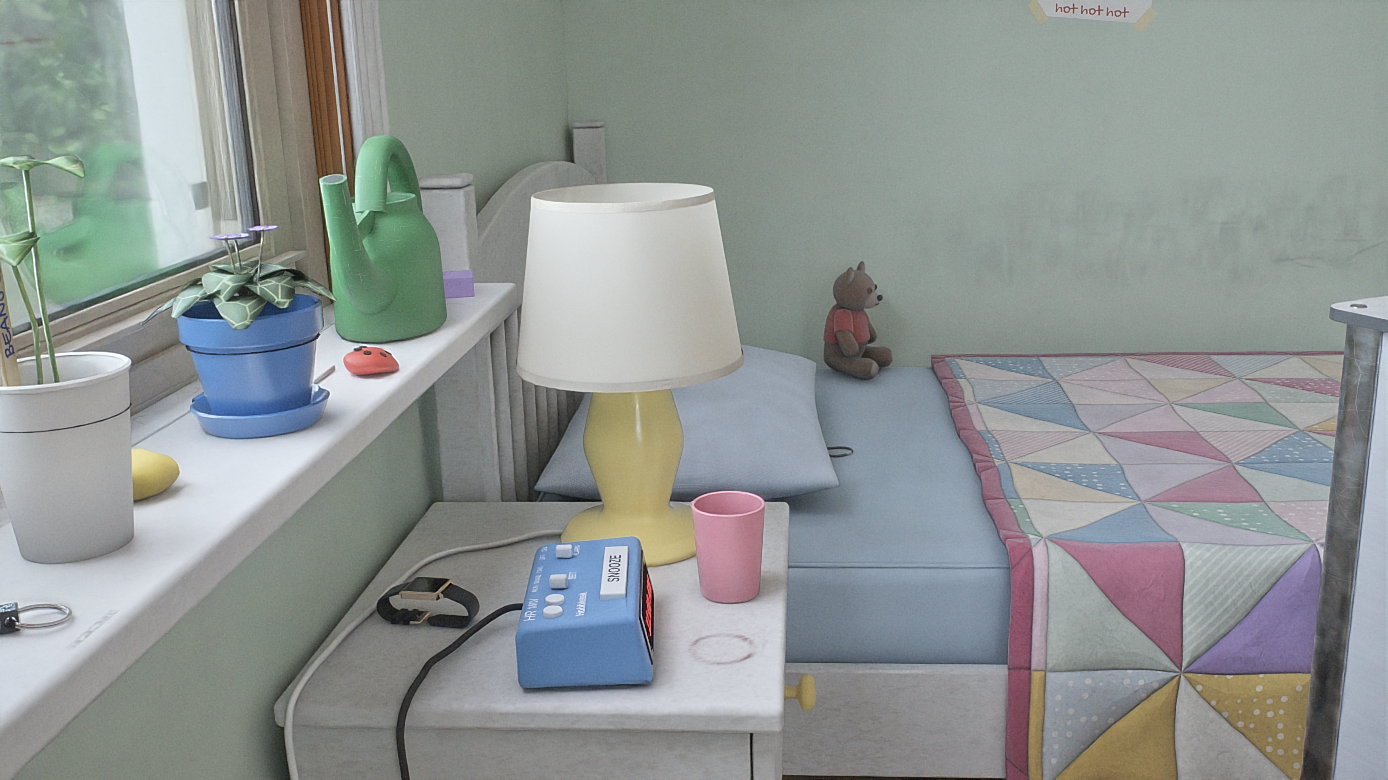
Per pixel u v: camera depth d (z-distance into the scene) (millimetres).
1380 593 995
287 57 1190
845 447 1916
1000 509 1622
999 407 2069
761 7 2339
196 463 797
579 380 1171
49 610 590
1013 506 1631
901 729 1537
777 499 1717
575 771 1014
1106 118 2344
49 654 547
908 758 1547
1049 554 1487
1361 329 973
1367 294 2390
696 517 1149
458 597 1123
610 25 2367
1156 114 2336
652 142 2417
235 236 838
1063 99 2341
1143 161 2359
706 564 1155
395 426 1382
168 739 886
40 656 545
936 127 2371
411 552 1300
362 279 1040
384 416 941
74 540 642
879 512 1661
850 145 2391
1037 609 1485
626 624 994
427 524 1376
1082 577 1478
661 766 1008
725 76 2376
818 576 1528
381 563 1333
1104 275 2417
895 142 2383
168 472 735
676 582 1209
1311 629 1471
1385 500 980
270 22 1182
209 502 727
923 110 2365
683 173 2427
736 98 2384
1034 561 1485
